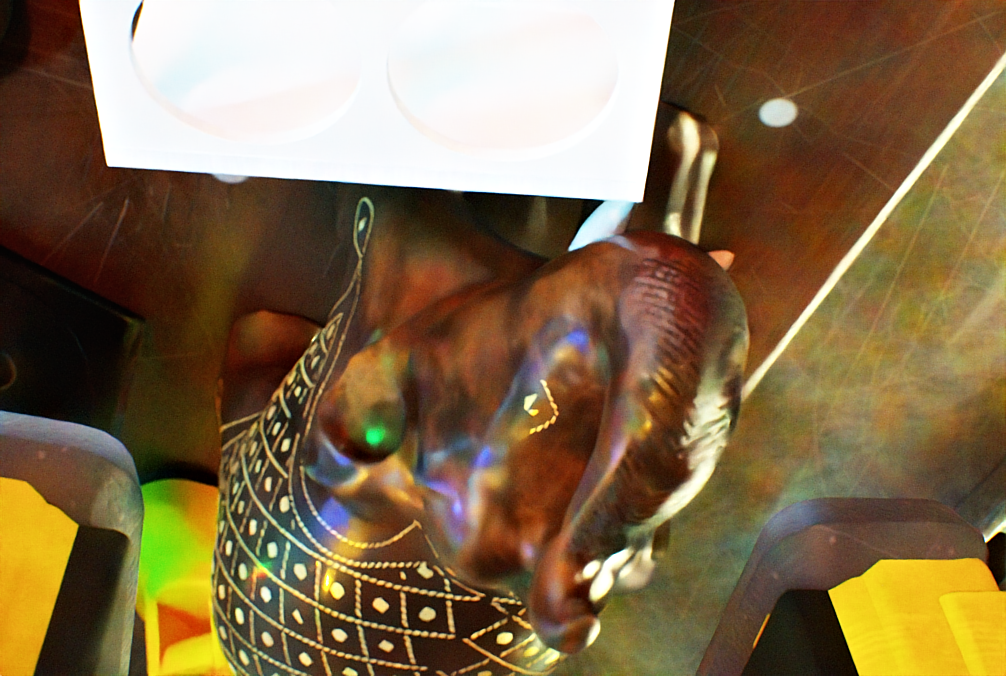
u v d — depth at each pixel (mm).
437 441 350
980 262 498
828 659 93
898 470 576
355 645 379
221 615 413
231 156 317
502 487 340
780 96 421
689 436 308
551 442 335
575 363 331
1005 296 509
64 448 90
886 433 561
